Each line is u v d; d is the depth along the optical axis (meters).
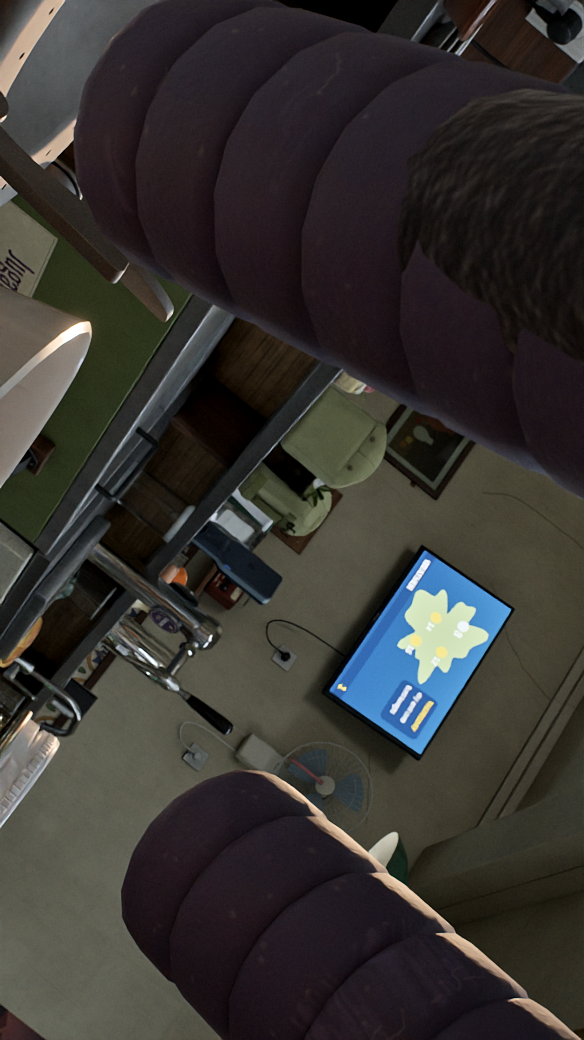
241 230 0.068
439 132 0.061
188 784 6.570
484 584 7.341
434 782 6.937
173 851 0.099
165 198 0.072
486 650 7.018
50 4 0.168
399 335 0.063
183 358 2.331
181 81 0.071
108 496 2.892
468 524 7.417
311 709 6.858
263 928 0.094
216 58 0.071
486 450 7.583
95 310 2.215
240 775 0.102
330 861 0.096
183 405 3.198
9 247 2.216
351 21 2.222
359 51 0.067
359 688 6.818
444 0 1.538
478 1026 0.086
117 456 2.987
